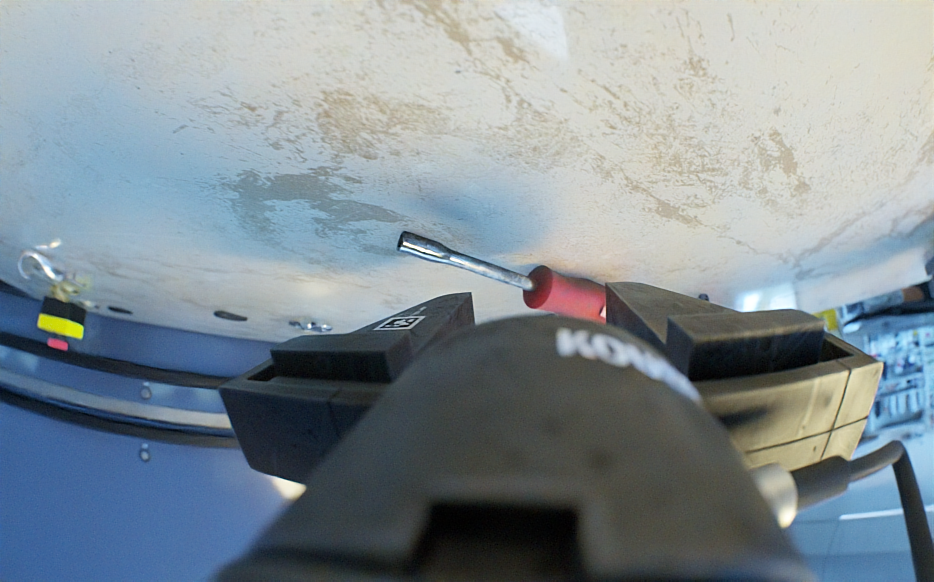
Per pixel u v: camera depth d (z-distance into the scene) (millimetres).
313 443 62
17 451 223
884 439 1931
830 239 135
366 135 93
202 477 493
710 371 50
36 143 51
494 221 148
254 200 123
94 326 422
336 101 78
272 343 652
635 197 124
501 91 77
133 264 181
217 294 263
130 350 466
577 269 208
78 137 61
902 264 149
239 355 605
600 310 203
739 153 88
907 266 151
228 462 534
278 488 577
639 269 205
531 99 80
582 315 199
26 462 232
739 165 94
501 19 57
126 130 68
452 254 164
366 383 67
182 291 253
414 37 61
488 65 69
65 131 55
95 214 109
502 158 105
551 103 81
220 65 59
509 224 151
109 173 85
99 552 283
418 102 81
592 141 94
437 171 112
